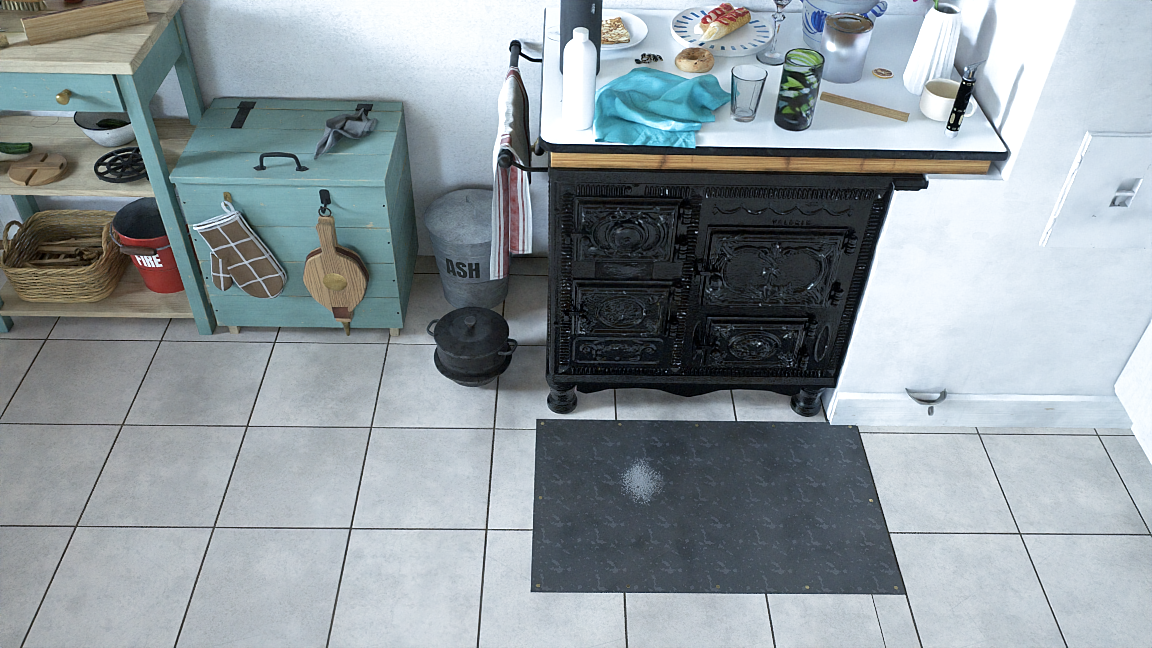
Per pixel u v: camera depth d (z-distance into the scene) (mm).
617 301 2172
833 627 2018
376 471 2290
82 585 2043
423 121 2598
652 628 2005
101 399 2436
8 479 2243
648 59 2170
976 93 2110
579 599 2050
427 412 2433
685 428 2414
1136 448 2409
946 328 2243
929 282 2149
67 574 2061
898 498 2273
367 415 2420
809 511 2235
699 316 2228
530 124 2608
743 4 2390
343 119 2418
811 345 2293
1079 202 1988
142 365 2529
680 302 2195
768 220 2048
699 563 2122
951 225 2044
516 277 2838
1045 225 2046
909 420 2428
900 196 1994
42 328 2621
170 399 2442
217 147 2350
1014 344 2279
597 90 2071
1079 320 2230
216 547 2121
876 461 2355
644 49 2226
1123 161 1923
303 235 2383
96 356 2548
